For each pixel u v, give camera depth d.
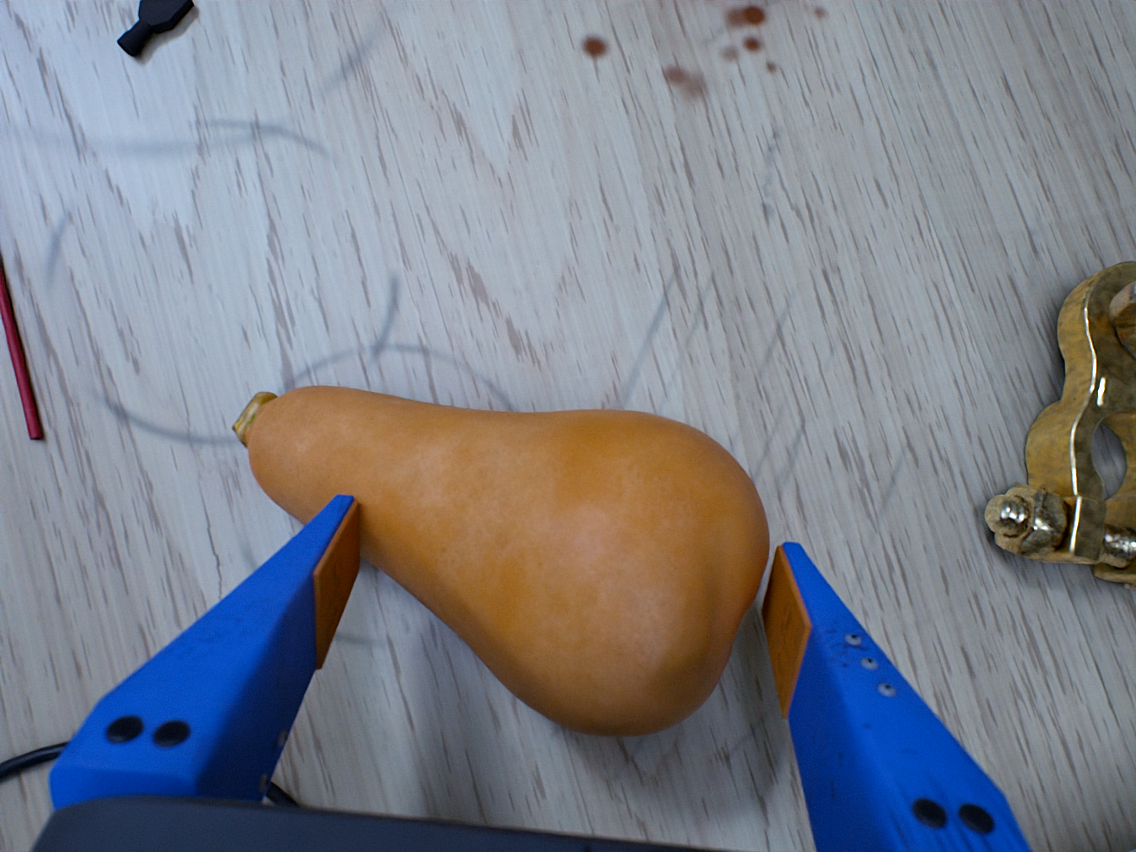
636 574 0.160
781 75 0.255
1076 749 0.234
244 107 0.235
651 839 0.219
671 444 0.174
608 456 0.171
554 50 0.248
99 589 0.213
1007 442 0.246
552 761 0.219
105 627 0.212
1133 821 0.233
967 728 0.232
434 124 0.240
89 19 0.234
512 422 0.186
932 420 0.244
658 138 0.247
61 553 0.213
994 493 0.243
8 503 0.213
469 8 0.247
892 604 0.235
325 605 0.165
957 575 0.238
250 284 0.228
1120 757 0.235
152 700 0.124
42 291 0.222
